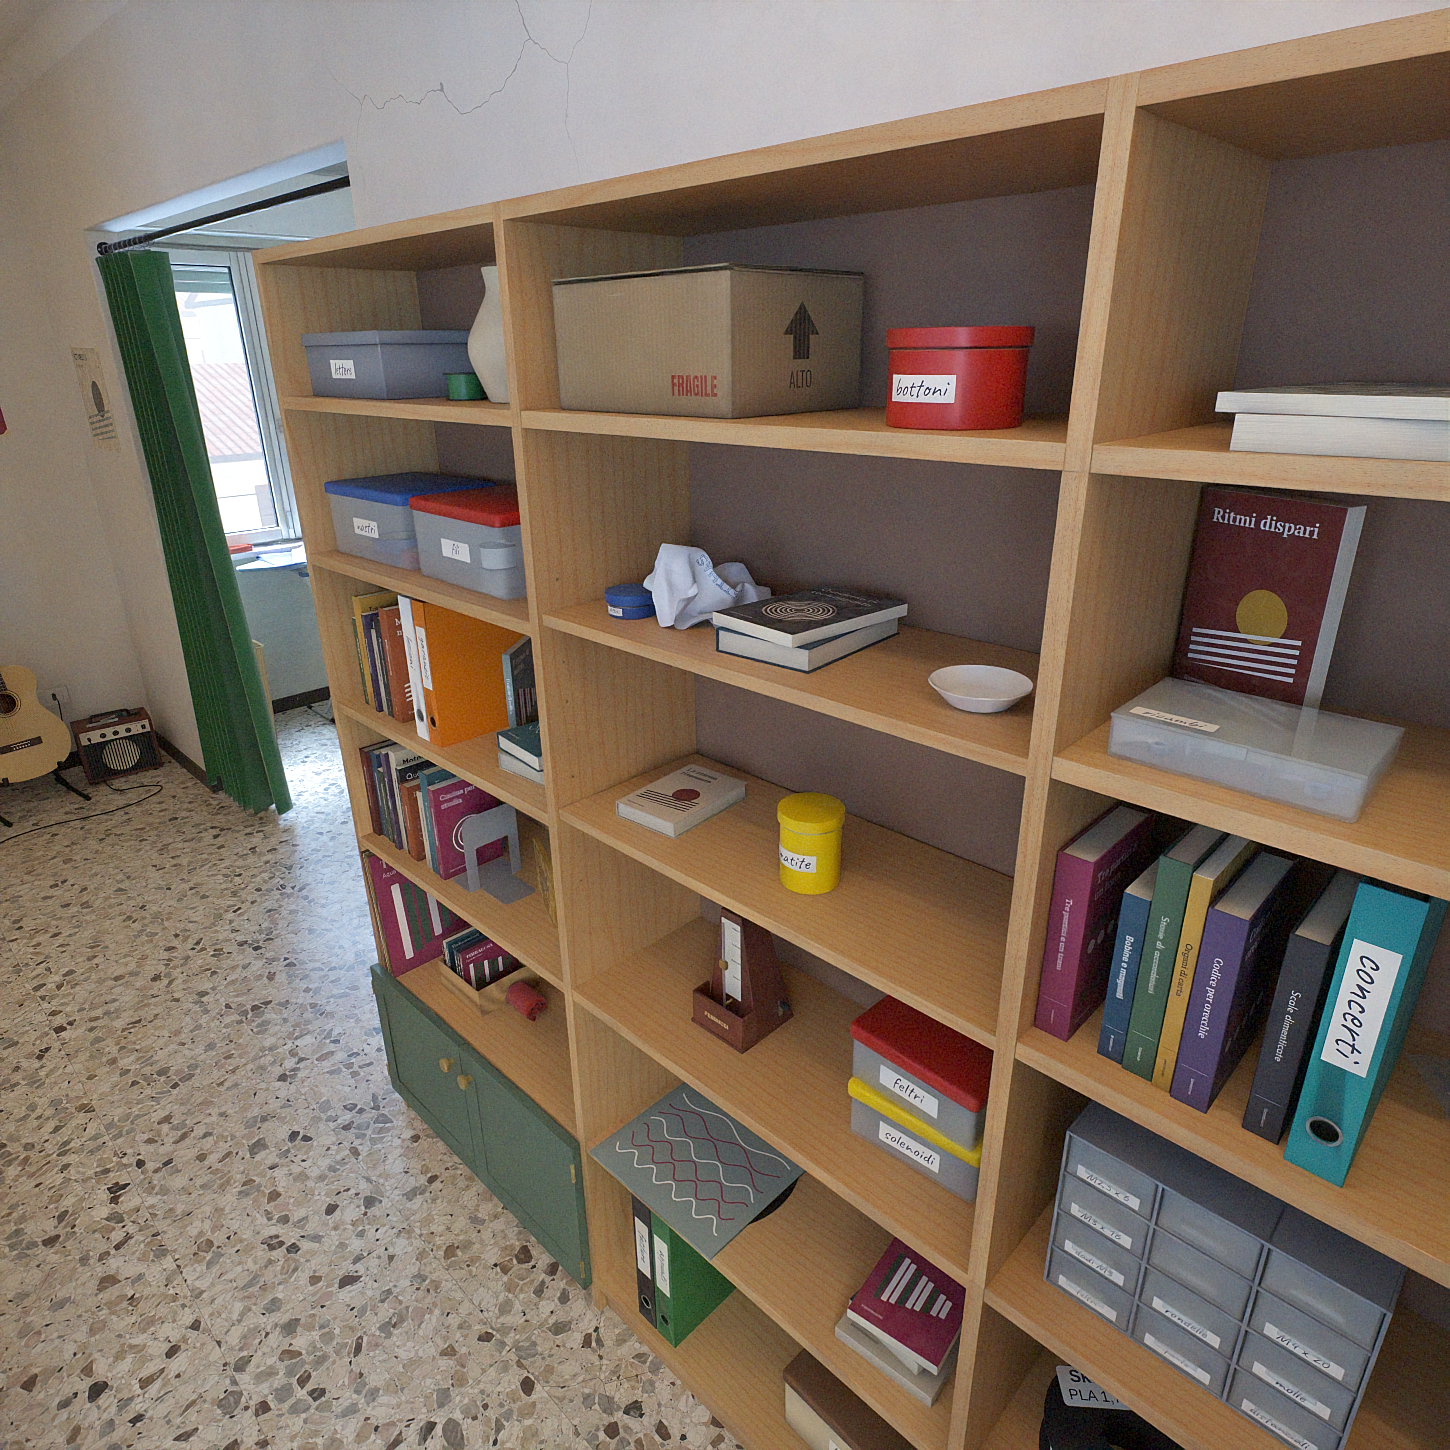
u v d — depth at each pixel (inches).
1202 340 33.25
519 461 50.63
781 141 48.71
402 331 61.74
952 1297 54.31
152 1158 89.73
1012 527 44.74
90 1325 74.35
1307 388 28.23
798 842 47.75
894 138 30.77
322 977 115.39
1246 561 35.21
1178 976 33.30
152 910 129.85
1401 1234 29.27
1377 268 32.55
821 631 43.71
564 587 54.39
